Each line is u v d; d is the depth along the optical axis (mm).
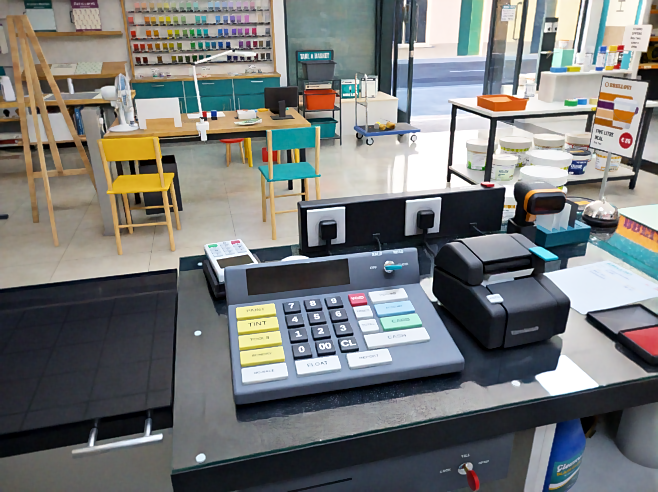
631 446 1089
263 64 7185
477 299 806
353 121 7060
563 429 968
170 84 6631
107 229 3960
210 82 6737
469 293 826
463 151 6196
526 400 716
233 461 618
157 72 6903
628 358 800
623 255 1136
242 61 7063
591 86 4675
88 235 3963
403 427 665
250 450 641
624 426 1102
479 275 825
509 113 4151
